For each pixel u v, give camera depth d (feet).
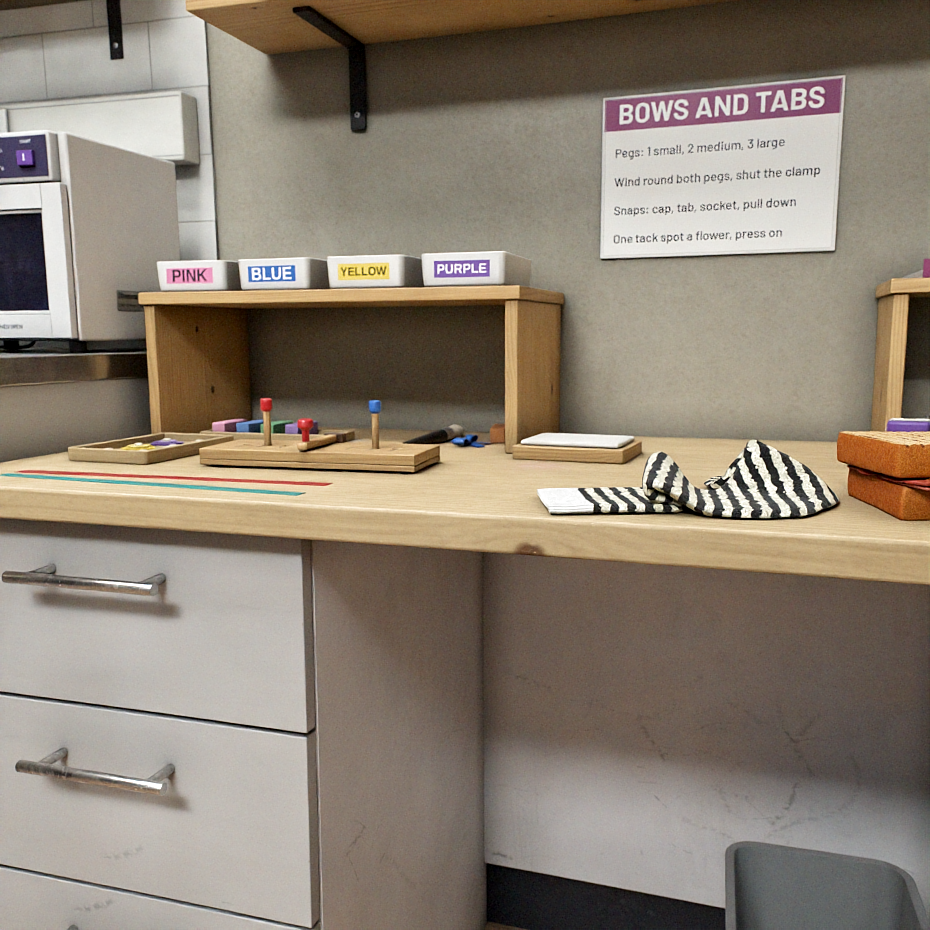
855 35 3.762
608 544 2.345
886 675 3.981
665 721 4.316
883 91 3.757
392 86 4.394
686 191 4.025
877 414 3.684
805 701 4.103
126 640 2.998
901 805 4.038
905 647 3.941
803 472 2.571
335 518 2.582
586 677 4.409
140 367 4.254
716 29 3.918
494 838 4.682
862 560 2.160
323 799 2.947
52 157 3.814
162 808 3.045
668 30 3.977
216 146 4.729
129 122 4.680
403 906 3.657
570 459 3.412
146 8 4.718
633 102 4.044
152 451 3.420
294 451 3.234
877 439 2.444
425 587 3.744
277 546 2.772
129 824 3.097
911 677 3.951
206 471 3.233
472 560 4.326
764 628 4.114
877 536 2.163
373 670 3.279
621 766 4.415
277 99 4.587
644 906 4.556
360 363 4.645
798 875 3.822
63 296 3.875
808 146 3.852
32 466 3.379
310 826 2.884
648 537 2.310
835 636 4.024
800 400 4.014
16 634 3.138
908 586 3.904
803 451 3.672
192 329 4.344
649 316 4.165
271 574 2.792
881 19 3.727
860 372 3.925
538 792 4.571
